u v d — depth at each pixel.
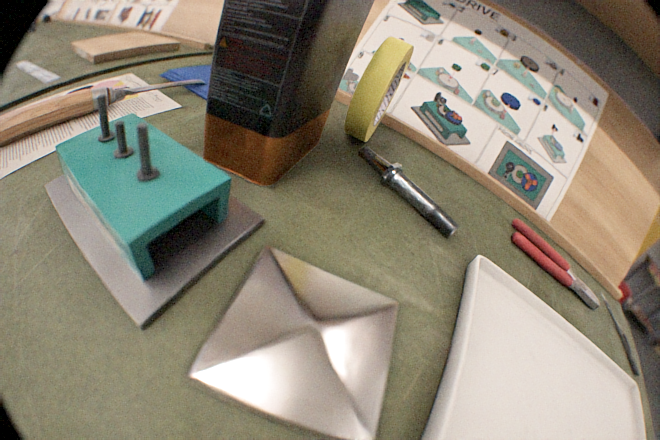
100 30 0.412
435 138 0.364
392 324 0.129
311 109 0.171
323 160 0.226
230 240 0.129
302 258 0.146
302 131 0.179
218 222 0.132
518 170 0.344
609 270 0.328
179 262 0.109
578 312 0.225
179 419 0.071
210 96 0.137
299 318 0.105
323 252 0.155
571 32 0.274
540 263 0.248
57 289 0.075
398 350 0.127
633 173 0.285
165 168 0.107
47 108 0.113
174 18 0.411
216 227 0.131
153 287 0.096
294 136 0.168
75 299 0.078
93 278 0.088
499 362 0.138
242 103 0.136
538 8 0.279
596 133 0.295
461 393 0.117
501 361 0.140
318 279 0.129
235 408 0.083
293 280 0.121
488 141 0.346
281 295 0.112
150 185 0.097
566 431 0.112
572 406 0.129
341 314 0.115
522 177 0.344
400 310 0.145
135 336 0.083
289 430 0.085
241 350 0.091
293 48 0.109
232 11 0.098
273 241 0.146
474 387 0.121
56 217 0.093
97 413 0.056
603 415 0.129
